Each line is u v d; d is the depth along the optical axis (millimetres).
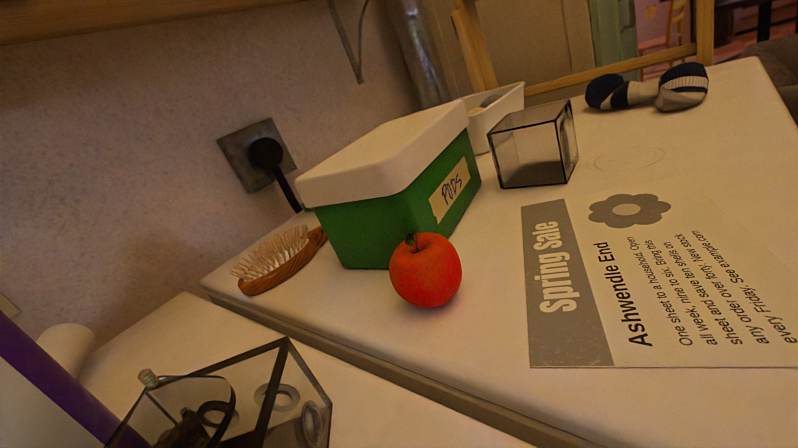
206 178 638
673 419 152
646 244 252
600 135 468
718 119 384
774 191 253
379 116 988
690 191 287
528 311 237
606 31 962
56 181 488
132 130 555
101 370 400
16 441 168
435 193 348
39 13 412
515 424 207
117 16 499
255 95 710
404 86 1074
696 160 328
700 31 544
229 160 660
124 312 546
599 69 675
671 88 464
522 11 931
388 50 1019
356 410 219
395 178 288
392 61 1032
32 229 470
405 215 307
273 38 741
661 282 217
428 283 249
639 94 493
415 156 313
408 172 300
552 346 206
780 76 1156
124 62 547
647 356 180
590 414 168
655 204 289
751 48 1339
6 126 453
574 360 193
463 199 406
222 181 660
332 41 862
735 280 200
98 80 523
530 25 938
